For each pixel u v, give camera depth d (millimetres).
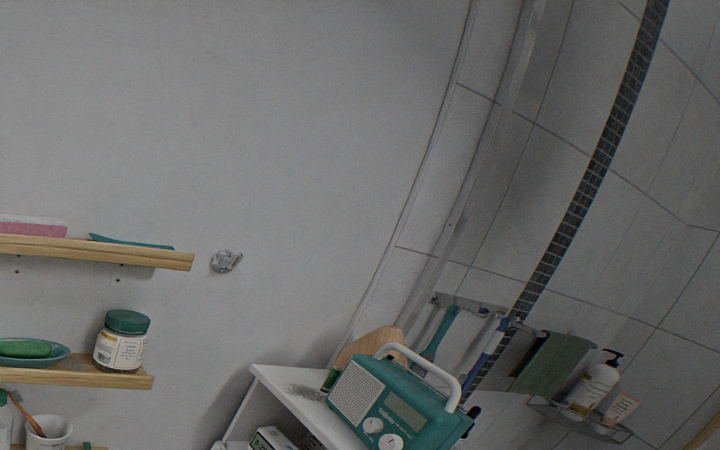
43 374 546
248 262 553
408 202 488
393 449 372
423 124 420
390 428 394
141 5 352
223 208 505
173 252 450
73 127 441
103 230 522
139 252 449
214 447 727
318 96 410
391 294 577
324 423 477
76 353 631
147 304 590
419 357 389
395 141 439
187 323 612
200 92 414
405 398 379
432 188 468
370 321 608
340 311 606
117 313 557
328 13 343
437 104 401
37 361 550
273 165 468
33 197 492
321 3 336
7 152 457
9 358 543
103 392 686
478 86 370
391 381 405
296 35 364
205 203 501
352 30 353
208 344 636
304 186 484
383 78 387
